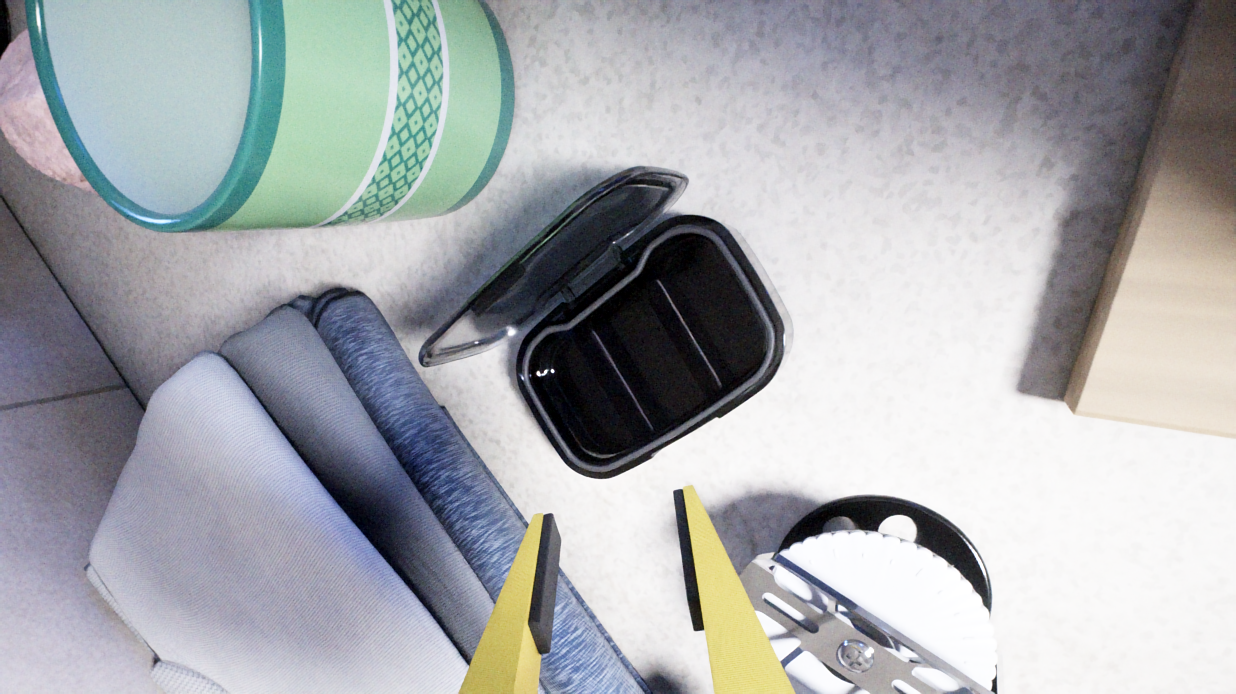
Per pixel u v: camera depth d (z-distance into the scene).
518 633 0.110
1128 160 0.166
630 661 0.288
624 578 0.277
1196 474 0.179
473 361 0.279
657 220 0.226
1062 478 0.194
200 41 0.213
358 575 0.225
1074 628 0.204
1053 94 0.169
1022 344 0.188
